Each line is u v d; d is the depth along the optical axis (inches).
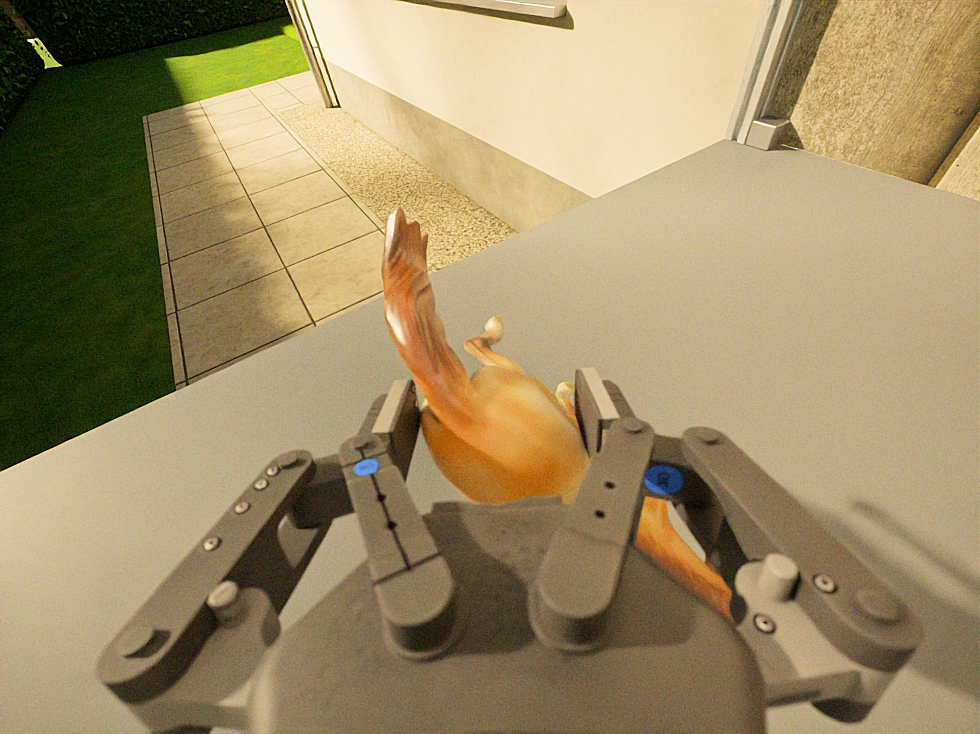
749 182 23.79
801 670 2.62
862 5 20.49
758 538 3.31
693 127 39.20
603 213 23.34
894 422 13.27
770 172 24.26
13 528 14.28
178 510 14.04
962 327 15.42
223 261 82.33
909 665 9.41
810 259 18.86
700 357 15.86
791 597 3.04
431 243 78.16
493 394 5.50
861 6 20.54
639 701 2.31
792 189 22.82
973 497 11.56
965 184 20.45
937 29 18.87
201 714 2.77
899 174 22.34
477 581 3.05
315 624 2.84
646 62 40.08
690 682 2.38
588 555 2.80
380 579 2.73
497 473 5.43
